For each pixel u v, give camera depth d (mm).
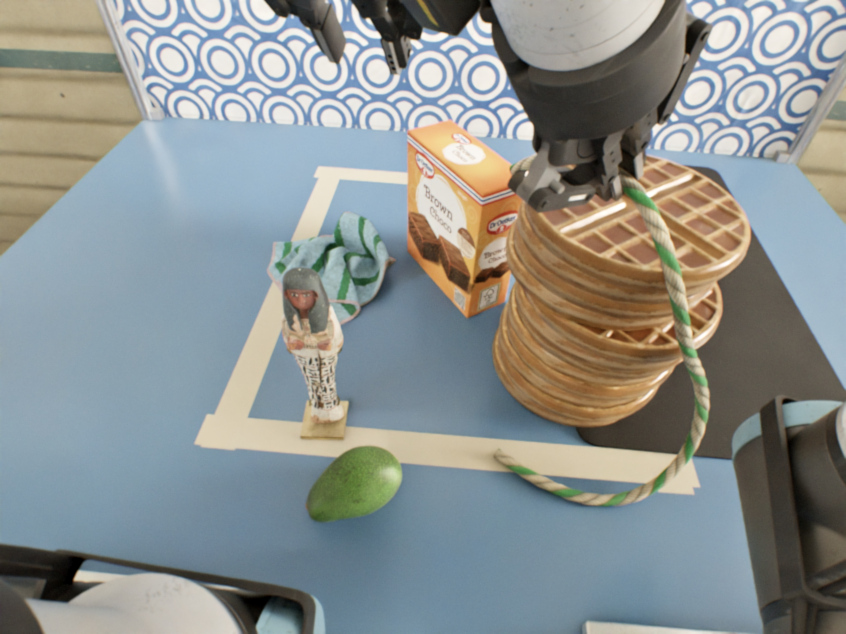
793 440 279
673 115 883
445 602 397
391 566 415
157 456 475
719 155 924
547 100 202
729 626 391
